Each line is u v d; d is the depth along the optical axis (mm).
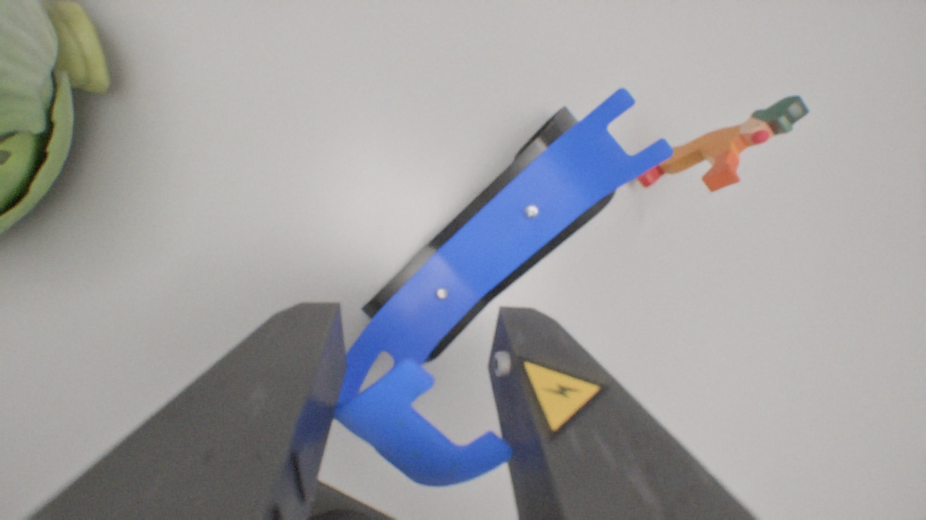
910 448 276
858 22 237
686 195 223
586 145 148
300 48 176
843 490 267
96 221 166
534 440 63
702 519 52
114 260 168
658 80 213
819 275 247
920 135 254
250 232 178
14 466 167
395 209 190
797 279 244
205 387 63
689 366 233
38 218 162
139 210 169
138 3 162
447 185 195
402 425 78
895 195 254
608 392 72
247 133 175
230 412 59
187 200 172
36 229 162
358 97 183
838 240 248
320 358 72
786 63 229
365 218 188
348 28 179
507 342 85
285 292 183
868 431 267
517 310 93
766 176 232
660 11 210
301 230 183
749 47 223
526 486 67
